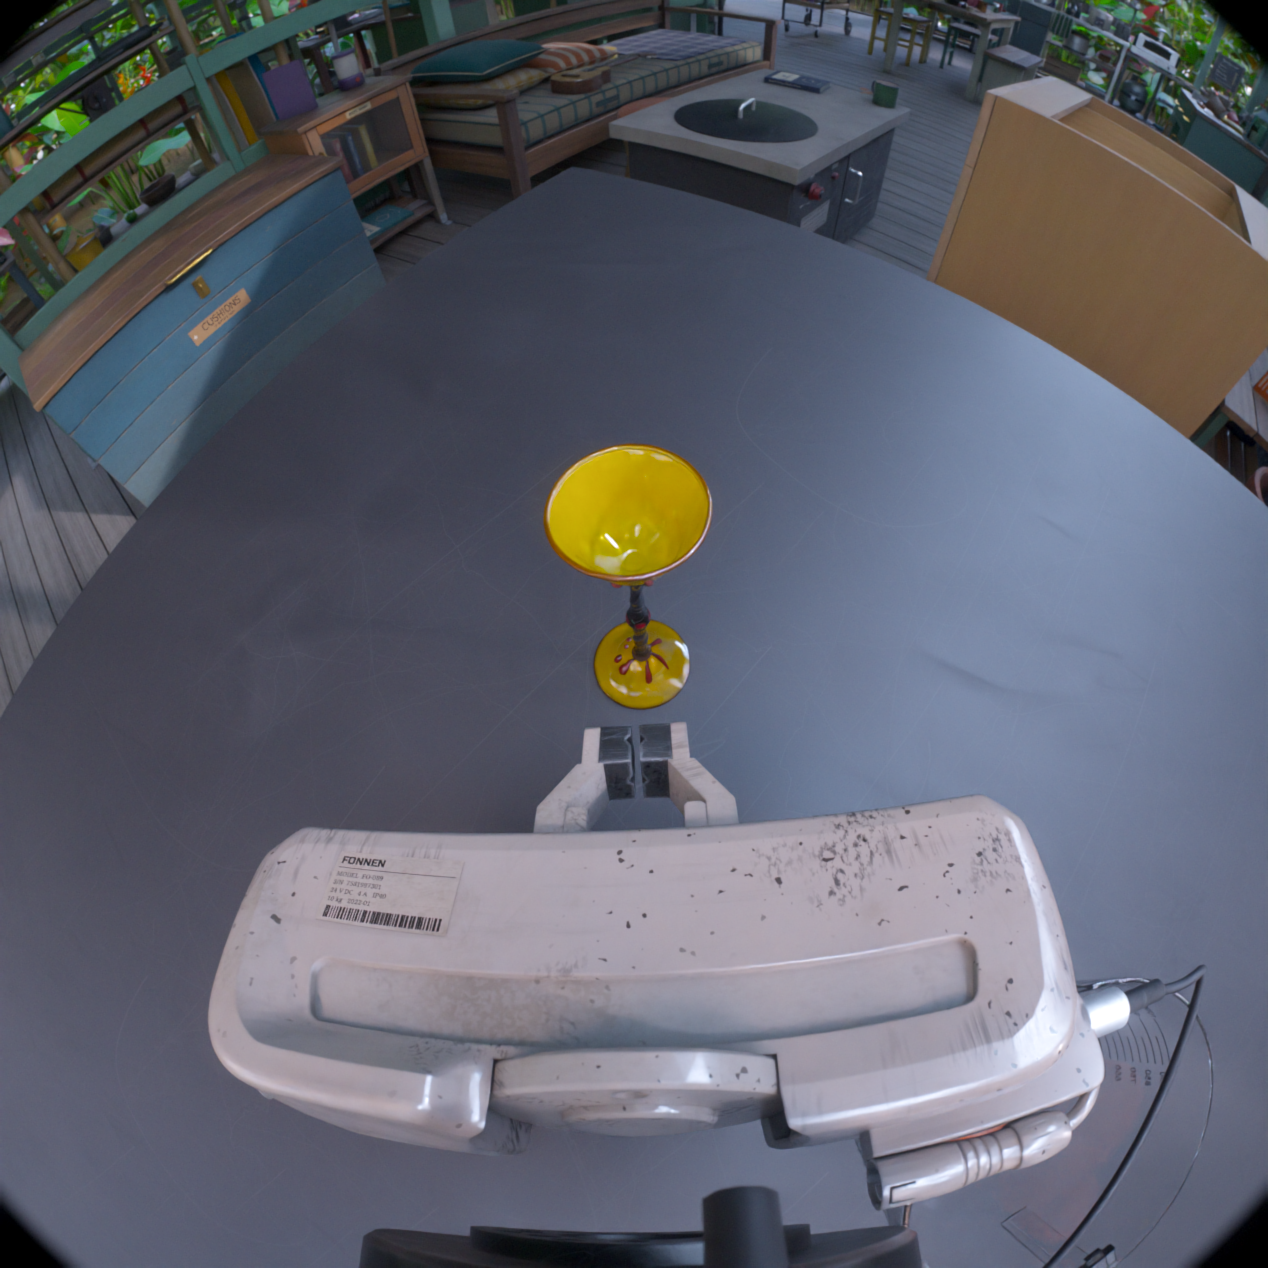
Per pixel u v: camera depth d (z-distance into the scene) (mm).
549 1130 223
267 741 310
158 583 361
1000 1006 87
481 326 442
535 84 1646
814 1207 197
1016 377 401
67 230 2513
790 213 1263
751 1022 97
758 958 106
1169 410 750
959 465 364
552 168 2078
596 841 134
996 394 392
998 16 2082
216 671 329
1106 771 276
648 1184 209
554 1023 100
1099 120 726
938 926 105
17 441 1732
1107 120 711
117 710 321
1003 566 332
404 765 302
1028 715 293
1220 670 292
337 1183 205
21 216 863
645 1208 203
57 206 964
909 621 320
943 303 440
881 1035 88
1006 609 320
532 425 391
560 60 1636
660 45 1940
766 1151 214
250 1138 213
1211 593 315
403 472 382
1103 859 256
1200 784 264
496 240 501
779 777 290
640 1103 84
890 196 1921
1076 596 321
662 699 307
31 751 310
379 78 1378
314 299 1449
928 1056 82
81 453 1600
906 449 371
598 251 480
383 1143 218
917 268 1686
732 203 1321
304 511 375
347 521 369
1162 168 697
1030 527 343
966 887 111
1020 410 386
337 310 1542
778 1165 210
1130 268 636
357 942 112
